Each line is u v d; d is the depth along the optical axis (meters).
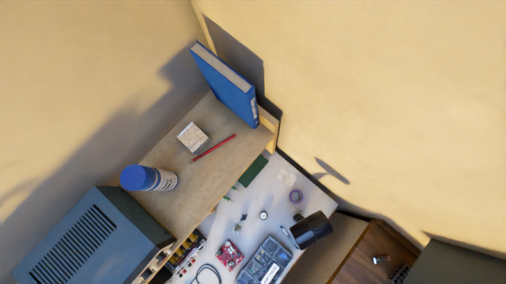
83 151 0.457
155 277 0.774
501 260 0.370
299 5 0.241
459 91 0.192
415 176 0.357
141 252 0.455
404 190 0.427
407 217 0.535
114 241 0.460
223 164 0.594
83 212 0.473
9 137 0.328
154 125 0.592
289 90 0.431
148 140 0.615
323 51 0.273
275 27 0.302
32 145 0.364
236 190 0.932
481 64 0.163
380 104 0.277
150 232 0.487
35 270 0.455
